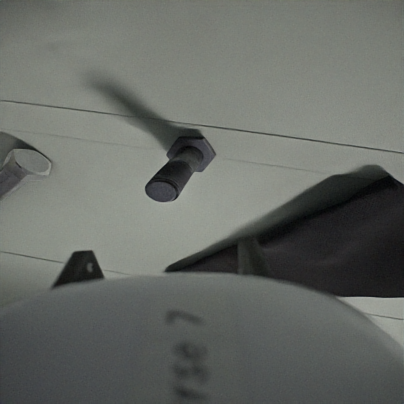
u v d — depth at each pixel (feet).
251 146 0.588
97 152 0.653
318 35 0.462
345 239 0.643
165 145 0.615
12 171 0.618
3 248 0.915
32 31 0.520
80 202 0.750
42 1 0.489
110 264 0.882
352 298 0.817
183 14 0.472
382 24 0.441
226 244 0.763
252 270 0.190
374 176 0.587
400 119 0.519
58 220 0.802
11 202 0.787
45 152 0.674
